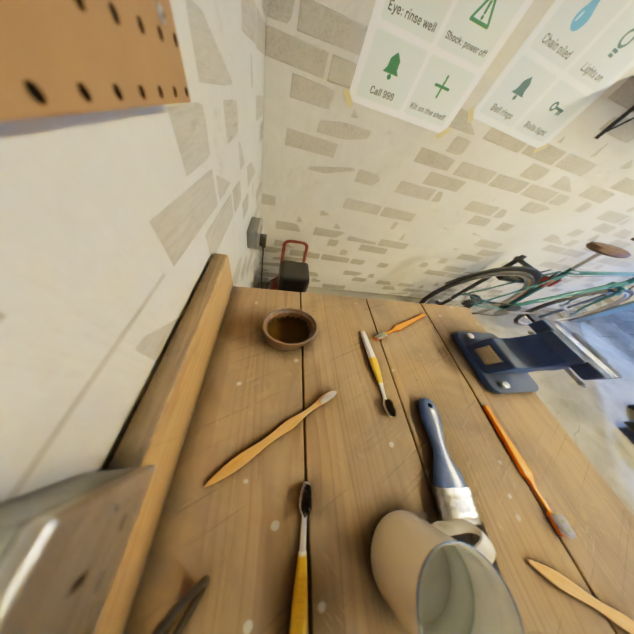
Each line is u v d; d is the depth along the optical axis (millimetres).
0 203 73
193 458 216
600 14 557
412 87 666
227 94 305
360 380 327
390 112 720
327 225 1154
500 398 370
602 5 544
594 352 344
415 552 167
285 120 726
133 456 143
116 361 141
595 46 608
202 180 249
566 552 238
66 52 67
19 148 76
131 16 91
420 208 1086
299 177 907
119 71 88
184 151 197
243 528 191
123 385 151
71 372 108
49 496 85
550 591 212
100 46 78
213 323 285
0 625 53
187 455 217
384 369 353
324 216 1098
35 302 88
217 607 160
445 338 448
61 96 67
